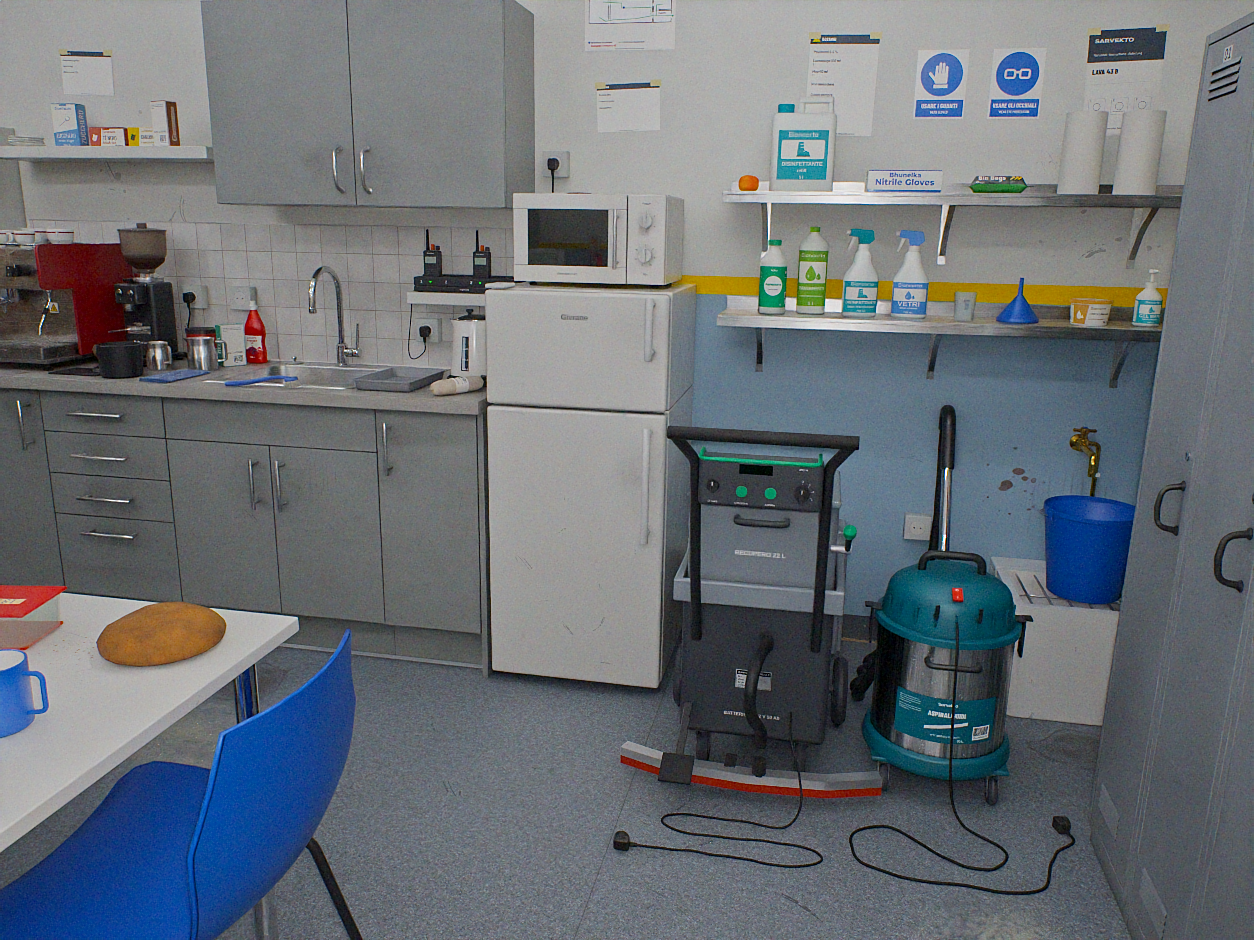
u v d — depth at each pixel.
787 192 2.850
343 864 2.183
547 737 2.743
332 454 3.021
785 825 2.356
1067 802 2.473
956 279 3.077
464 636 3.153
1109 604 2.866
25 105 3.588
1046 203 2.717
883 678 2.489
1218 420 1.709
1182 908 1.724
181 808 1.604
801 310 3.051
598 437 2.803
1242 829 1.515
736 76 3.067
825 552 2.231
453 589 3.047
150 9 3.404
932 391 3.173
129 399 3.122
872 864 2.216
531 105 3.180
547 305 2.741
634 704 2.944
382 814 2.371
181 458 3.135
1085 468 3.133
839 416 3.254
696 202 3.183
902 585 2.441
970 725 2.385
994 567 3.173
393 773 2.549
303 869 2.163
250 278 3.560
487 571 3.023
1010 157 2.963
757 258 3.186
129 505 3.219
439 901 2.069
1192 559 1.784
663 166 3.177
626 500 2.831
